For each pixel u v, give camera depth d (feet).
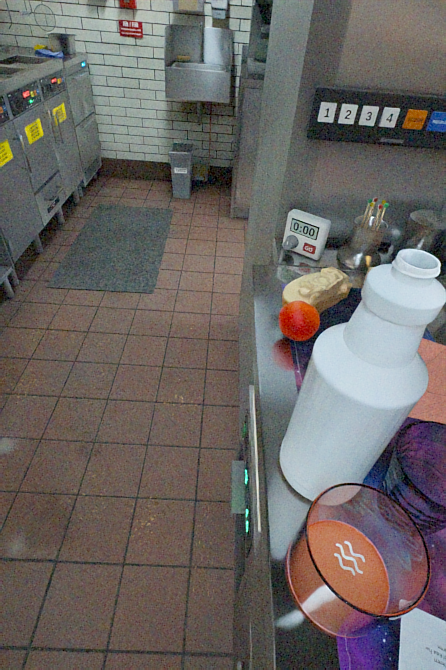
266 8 7.074
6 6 8.262
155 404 5.034
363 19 1.733
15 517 3.878
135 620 3.318
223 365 5.648
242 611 2.333
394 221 2.412
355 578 1.036
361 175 2.218
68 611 3.334
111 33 8.546
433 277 0.705
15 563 3.577
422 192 2.280
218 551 3.773
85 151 9.117
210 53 8.694
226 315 6.543
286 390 1.530
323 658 0.915
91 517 3.928
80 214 8.938
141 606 3.396
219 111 9.582
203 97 8.288
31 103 6.501
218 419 4.934
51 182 7.427
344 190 2.281
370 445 0.938
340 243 2.451
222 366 5.632
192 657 3.161
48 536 3.768
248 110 7.588
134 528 3.877
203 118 9.700
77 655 3.121
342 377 0.847
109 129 9.921
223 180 10.783
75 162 8.552
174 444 4.619
